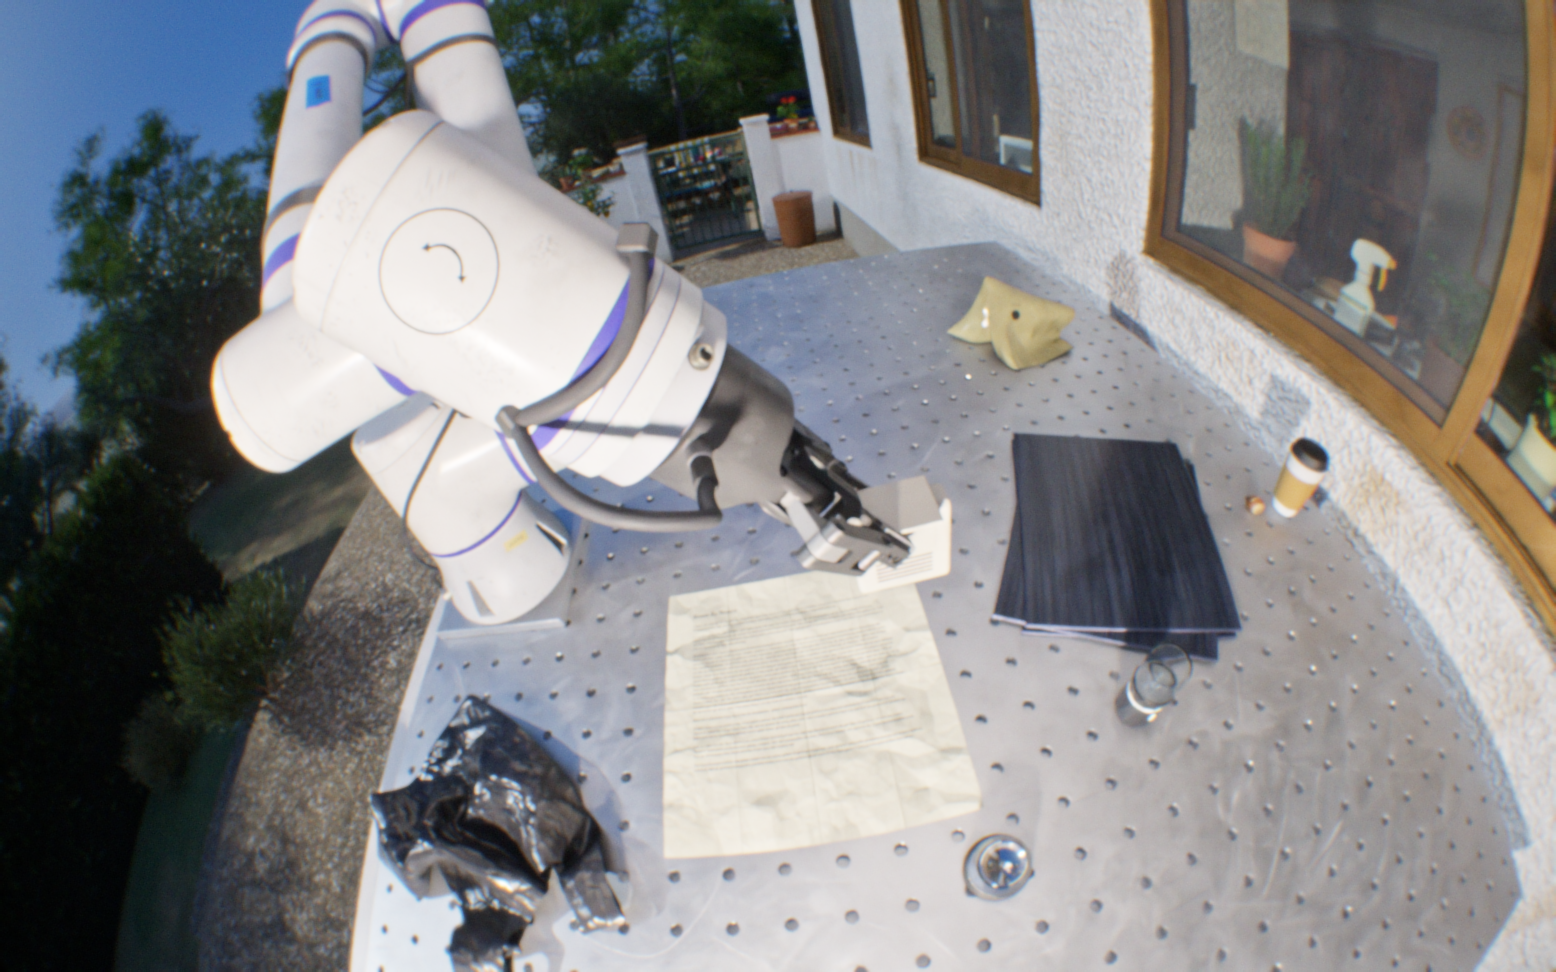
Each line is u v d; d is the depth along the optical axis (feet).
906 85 6.092
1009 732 1.346
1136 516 1.776
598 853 1.173
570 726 1.602
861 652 1.671
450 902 1.088
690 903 1.109
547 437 0.611
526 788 1.287
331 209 0.358
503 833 1.237
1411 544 1.135
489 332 0.497
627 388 0.591
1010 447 2.301
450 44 1.194
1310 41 4.295
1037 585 1.662
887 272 4.249
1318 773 0.844
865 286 4.063
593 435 0.612
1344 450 1.563
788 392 0.812
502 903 1.085
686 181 20.396
